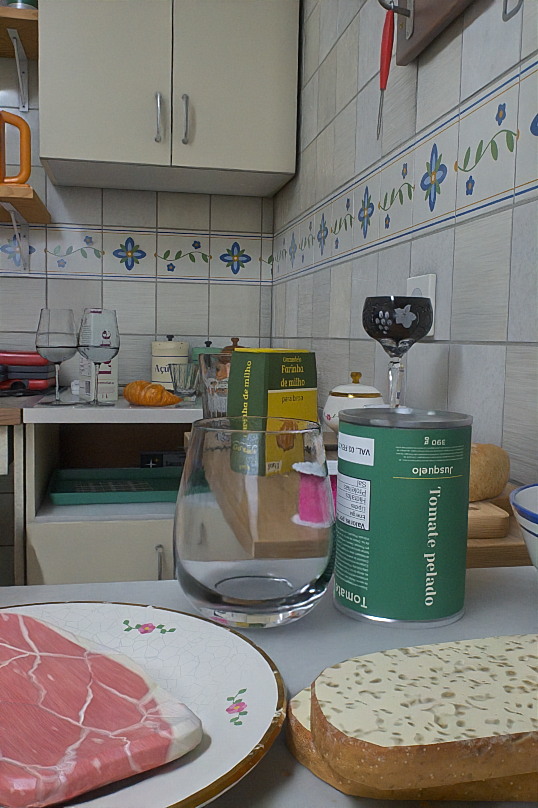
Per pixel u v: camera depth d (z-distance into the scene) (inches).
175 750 9.46
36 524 60.16
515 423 31.82
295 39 70.80
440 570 15.55
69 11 66.91
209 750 9.89
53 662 12.00
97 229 81.65
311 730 10.23
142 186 79.63
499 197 33.30
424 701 10.13
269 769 10.37
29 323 81.21
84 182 78.16
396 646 14.62
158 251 83.07
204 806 9.53
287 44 70.70
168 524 62.13
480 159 35.12
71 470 75.73
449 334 38.47
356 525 15.85
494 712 9.87
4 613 13.42
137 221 82.37
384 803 9.67
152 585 17.87
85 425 82.84
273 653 14.18
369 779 9.05
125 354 83.40
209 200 83.63
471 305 35.98
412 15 40.94
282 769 10.38
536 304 30.25
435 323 40.16
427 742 9.10
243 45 69.96
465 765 9.19
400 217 45.44
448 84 38.70
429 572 15.46
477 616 16.30
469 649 11.87
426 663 11.32
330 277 61.20
